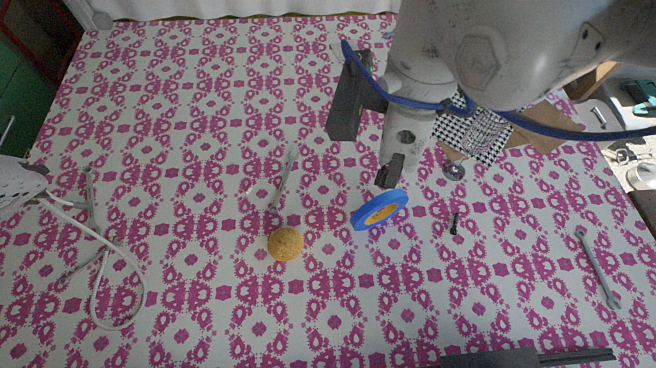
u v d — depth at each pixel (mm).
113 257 644
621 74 1866
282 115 837
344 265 648
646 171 1632
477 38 179
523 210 720
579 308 619
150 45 956
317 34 1002
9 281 616
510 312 612
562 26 158
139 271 624
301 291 621
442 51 219
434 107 293
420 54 254
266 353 568
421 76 270
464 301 620
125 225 677
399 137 340
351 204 716
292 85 891
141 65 914
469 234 688
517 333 595
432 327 596
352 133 323
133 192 716
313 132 812
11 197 411
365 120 836
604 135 233
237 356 564
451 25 199
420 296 622
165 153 769
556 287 638
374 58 955
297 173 752
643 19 185
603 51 182
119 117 819
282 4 1021
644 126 1662
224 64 925
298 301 612
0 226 669
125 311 595
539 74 166
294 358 565
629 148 1715
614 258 671
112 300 604
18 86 980
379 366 562
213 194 719
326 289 624
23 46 1214
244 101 857
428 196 731
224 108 843
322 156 777
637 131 218
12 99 957
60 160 752
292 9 1048
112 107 835
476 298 623
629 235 697
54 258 639
